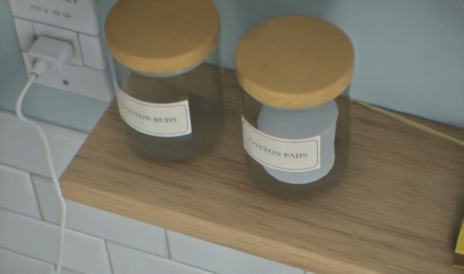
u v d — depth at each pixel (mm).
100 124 1001
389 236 917
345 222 927
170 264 1292
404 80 972
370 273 900
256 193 948
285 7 962
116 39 895
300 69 868
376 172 958
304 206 939
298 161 905
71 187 966
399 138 979
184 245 1255
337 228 924
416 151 970
